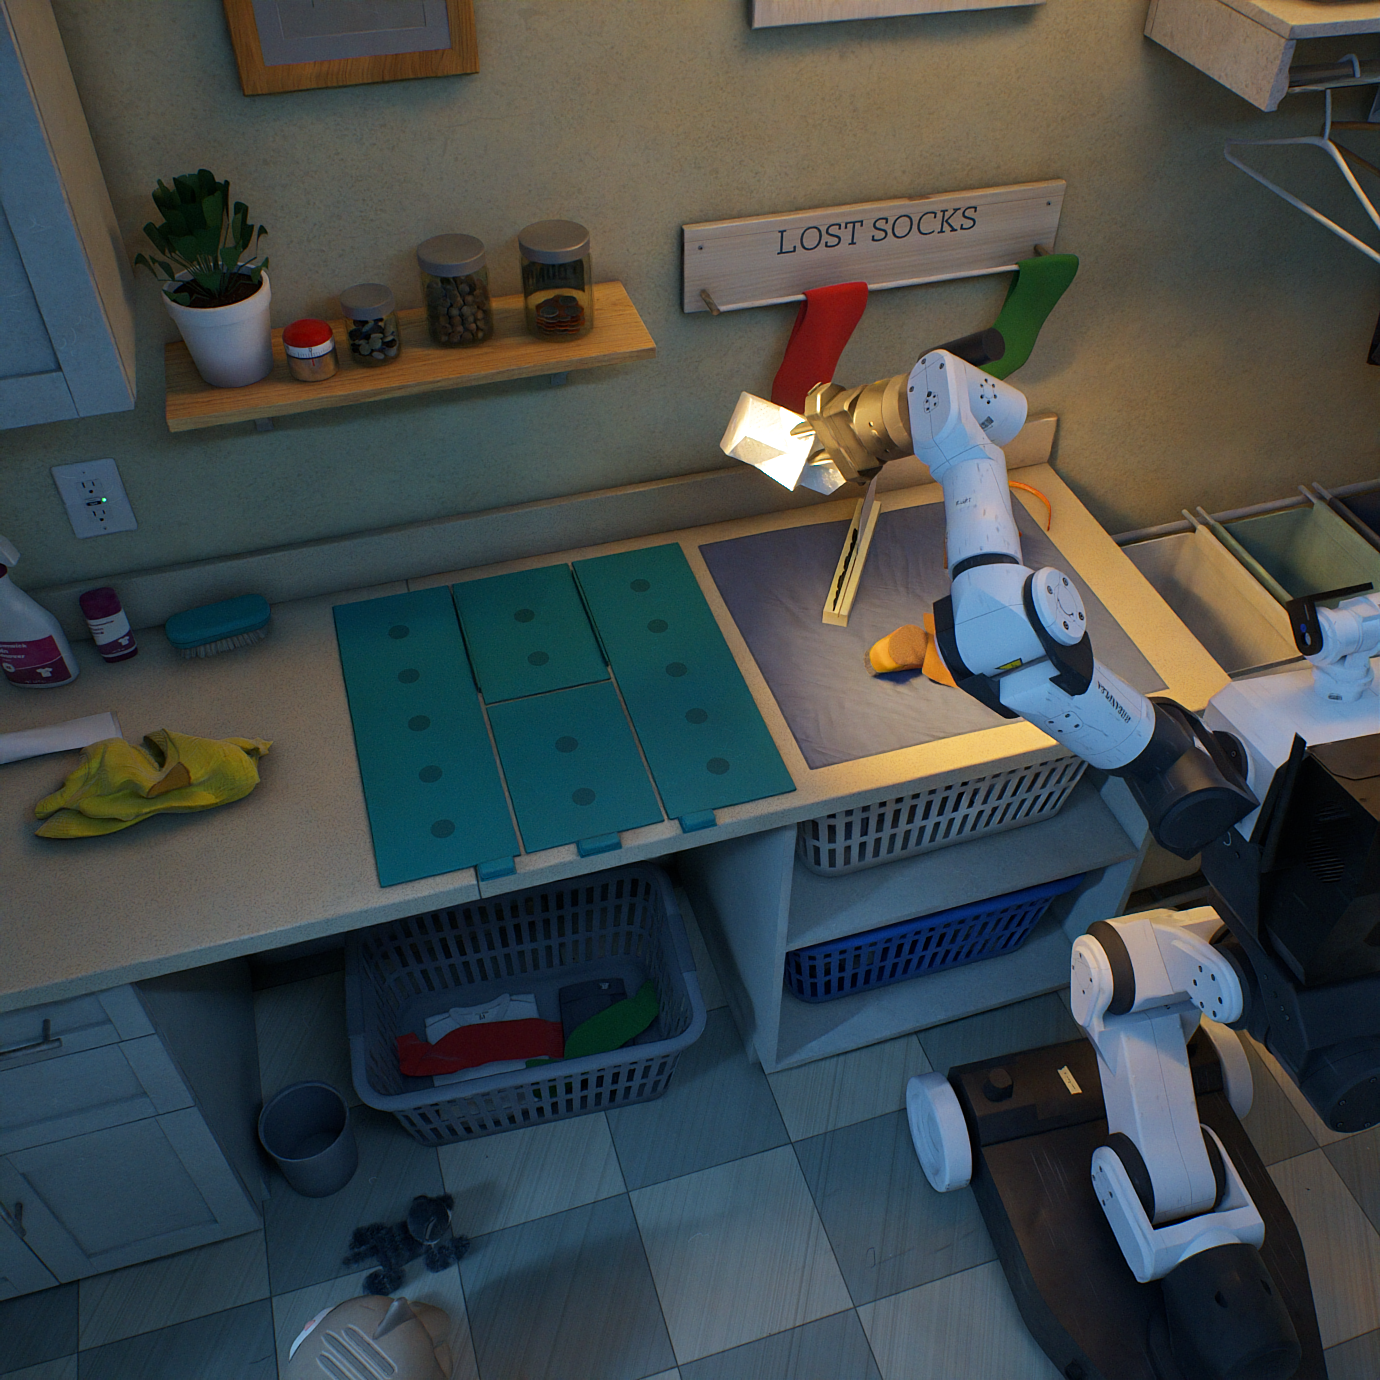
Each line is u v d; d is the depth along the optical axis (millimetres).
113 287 1465
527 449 2015
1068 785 2226
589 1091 2327
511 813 1750
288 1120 2302
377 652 1958
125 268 1590
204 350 1604
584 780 1787
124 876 1660
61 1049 1693
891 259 1971
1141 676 1964
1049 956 2561
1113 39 1856
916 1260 2242
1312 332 2369
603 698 1900
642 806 1757
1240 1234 1953
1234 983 1630
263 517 1950
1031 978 2524
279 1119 2277
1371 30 1627
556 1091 2421
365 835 1717
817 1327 2158
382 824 1725
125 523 1878
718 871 2413
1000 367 2089
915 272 2000
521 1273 2210
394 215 1707
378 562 2045
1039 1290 2043
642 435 2065
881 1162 2366
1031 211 1990
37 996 1556
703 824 1729
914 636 1944
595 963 2624
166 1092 1825
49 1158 1845
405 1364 1785
